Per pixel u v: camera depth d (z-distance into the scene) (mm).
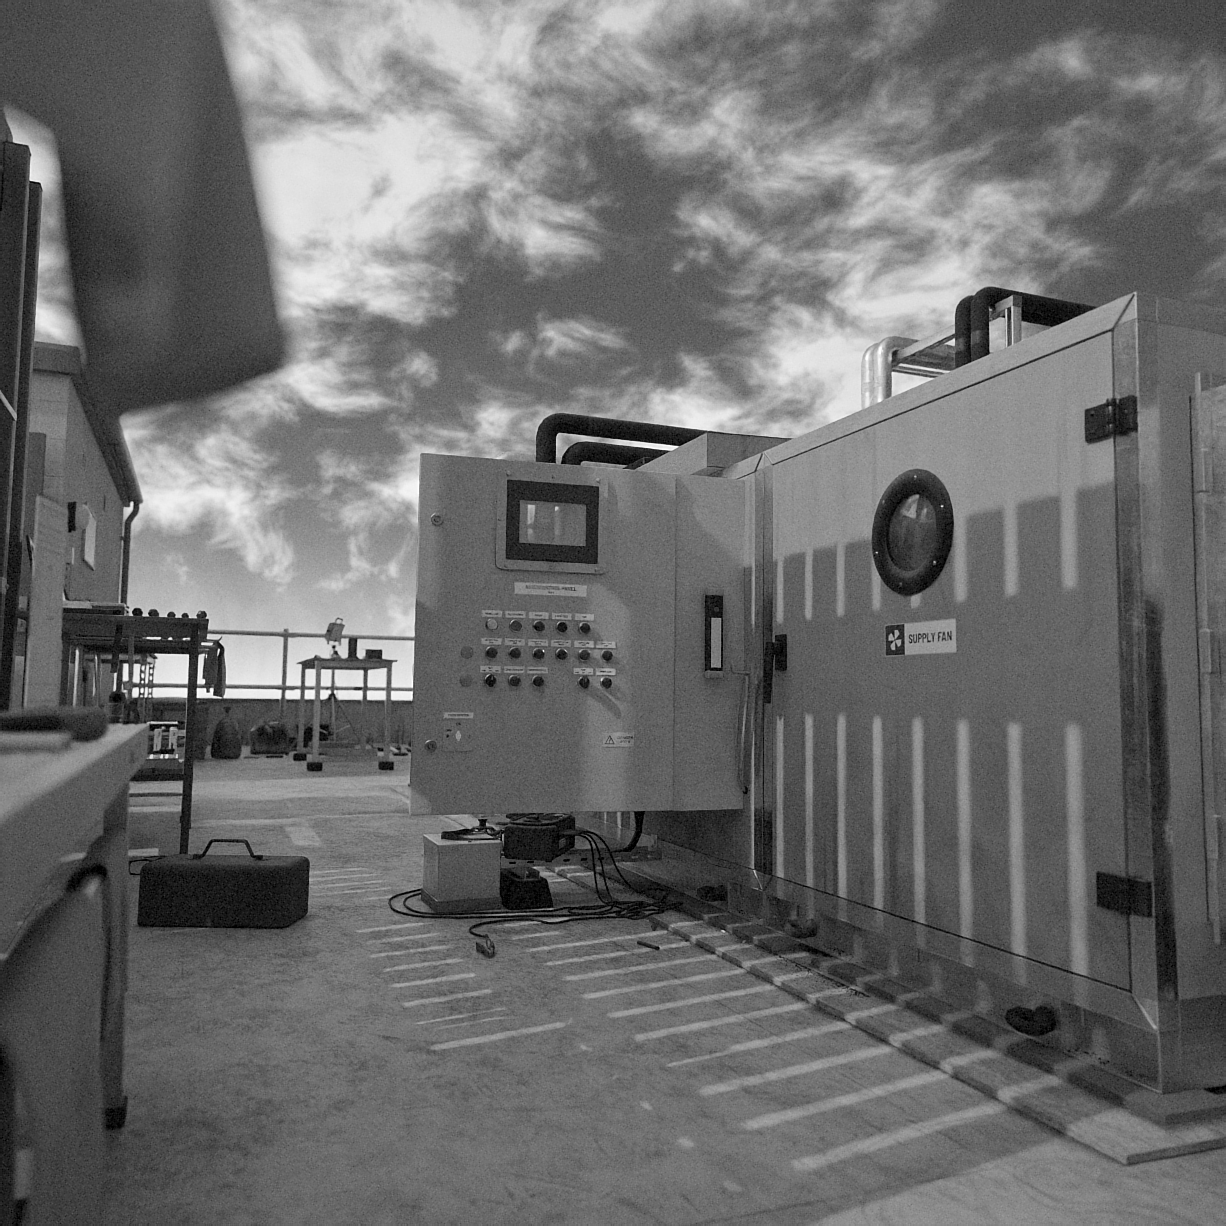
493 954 2175
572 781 2320
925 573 1867
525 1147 1251
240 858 2506
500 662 2293
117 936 1018
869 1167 1213
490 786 2266
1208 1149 1284
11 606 3185
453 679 2260
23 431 3231
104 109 137
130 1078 1462
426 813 2222
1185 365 1506
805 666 2235
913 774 1884
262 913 2390
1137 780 1439
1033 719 1621
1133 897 1430
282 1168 1190
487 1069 1508
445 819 4525
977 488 1761
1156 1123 1327
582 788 2326
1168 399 1488
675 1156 1232
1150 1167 1230
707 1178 1178
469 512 2299
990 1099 1427
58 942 672
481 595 2292
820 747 2168
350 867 3243
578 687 2341
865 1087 1461
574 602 2353
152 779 3253
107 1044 1285
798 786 2241
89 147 135
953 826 1780
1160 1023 1397
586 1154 1234
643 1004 1835
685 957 2172
